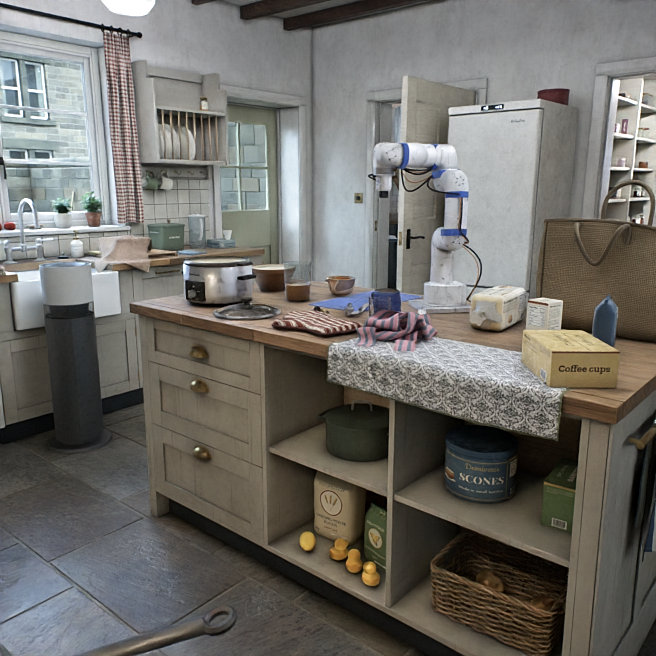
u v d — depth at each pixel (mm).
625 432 1429
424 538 1963
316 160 5645
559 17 4128
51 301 3127
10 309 3240
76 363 3208
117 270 3647
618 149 5640
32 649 1899
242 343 2091
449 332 1956
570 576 1467
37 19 3723
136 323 3816
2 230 3845
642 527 1717
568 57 4131
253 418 2117
